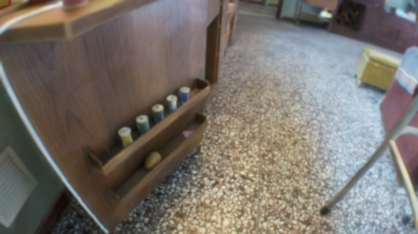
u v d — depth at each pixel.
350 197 0.881
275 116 1.321
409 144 0.871
